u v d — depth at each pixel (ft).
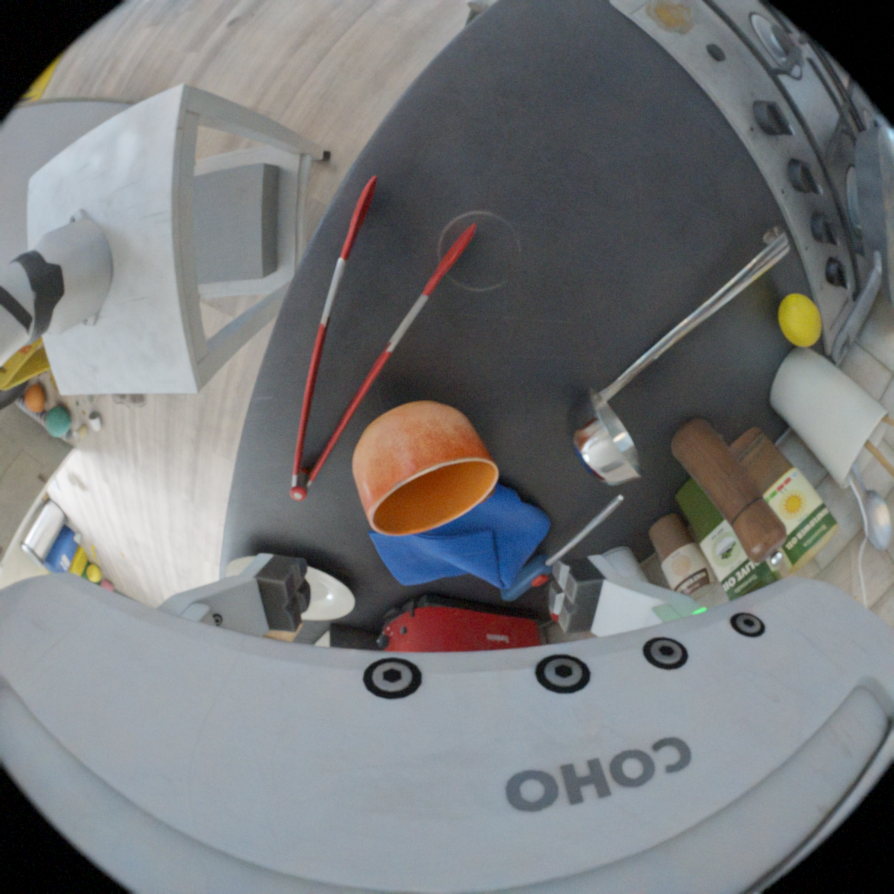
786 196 0.445
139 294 0.961
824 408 0.656
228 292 2.590
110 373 1.149
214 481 4.987
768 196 0.482
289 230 2.310
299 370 0.809
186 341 1.150
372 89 1.971
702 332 0.794
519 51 0.348
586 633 1.730
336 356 0.796
